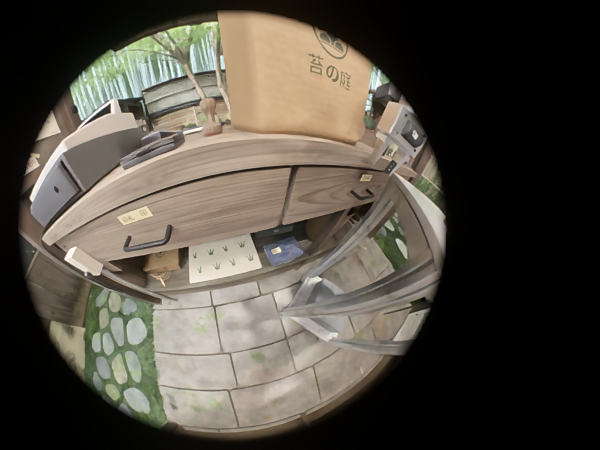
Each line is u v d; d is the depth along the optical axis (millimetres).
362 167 151
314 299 446
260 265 596
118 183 107
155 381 300
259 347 493
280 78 73
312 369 319
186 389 300
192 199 160
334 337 331
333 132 129
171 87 2135
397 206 103
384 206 170
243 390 304
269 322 588
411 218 62
